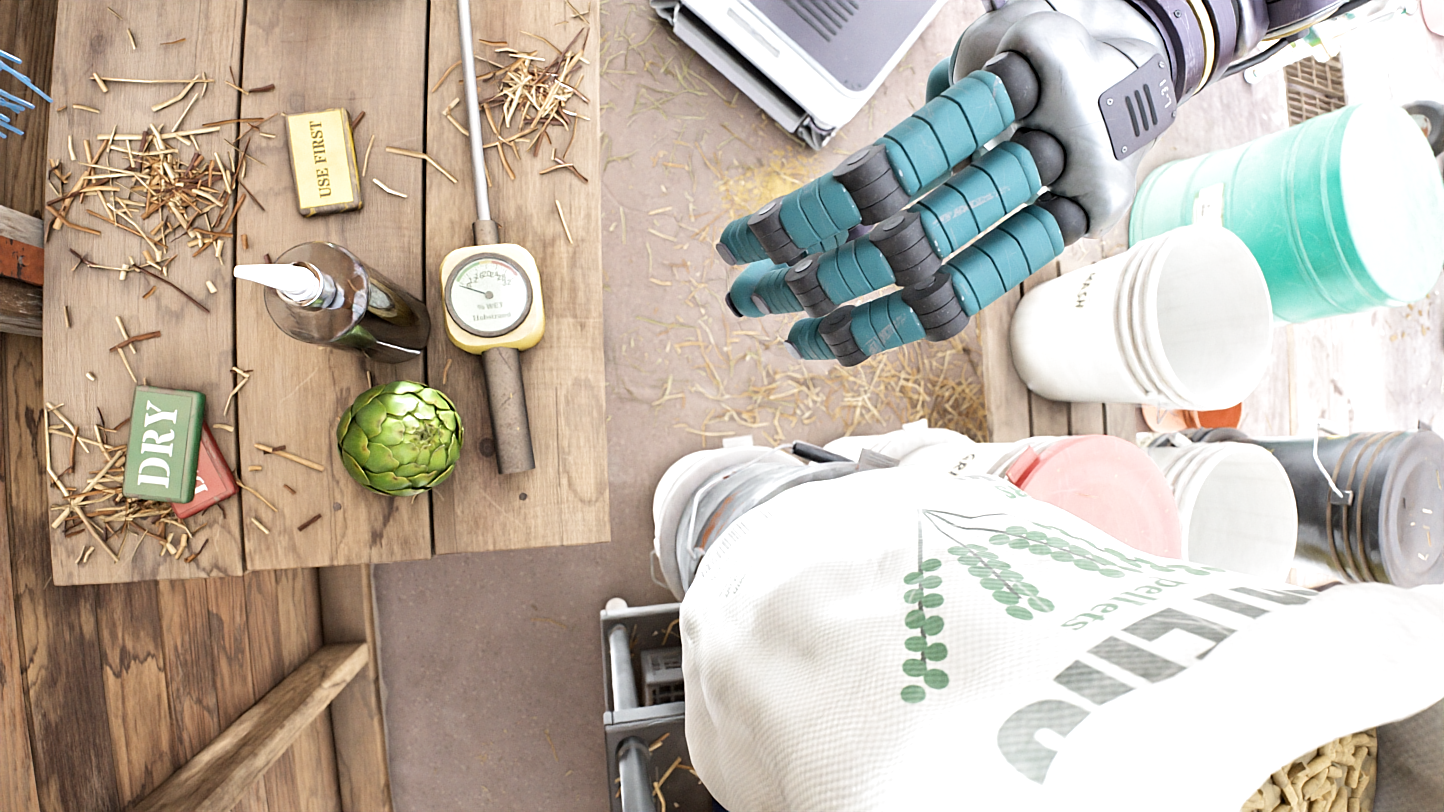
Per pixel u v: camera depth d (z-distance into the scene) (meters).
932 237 0.274
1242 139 1.854
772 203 0.298
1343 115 1.218
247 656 0.849
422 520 0.515
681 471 1.056
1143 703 0.168
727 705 0.365
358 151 0.500
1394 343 2.100
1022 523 0.361
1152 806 0.144
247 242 0.475
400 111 0.509
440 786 1.195
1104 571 0.291
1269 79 1.904
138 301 0.452
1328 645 0.155
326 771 1.063
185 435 0.439
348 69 0.496
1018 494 0.464
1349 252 1.201
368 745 1.123
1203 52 0.272
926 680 0.262
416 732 1.184
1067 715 0.196
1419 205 1.262
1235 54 0.290
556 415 0.547
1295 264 1.314
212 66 0.465
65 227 0.435
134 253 0.450
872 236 0.286
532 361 0.541
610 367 1.298
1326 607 0.178
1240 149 1.471
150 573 0.453
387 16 0.504
